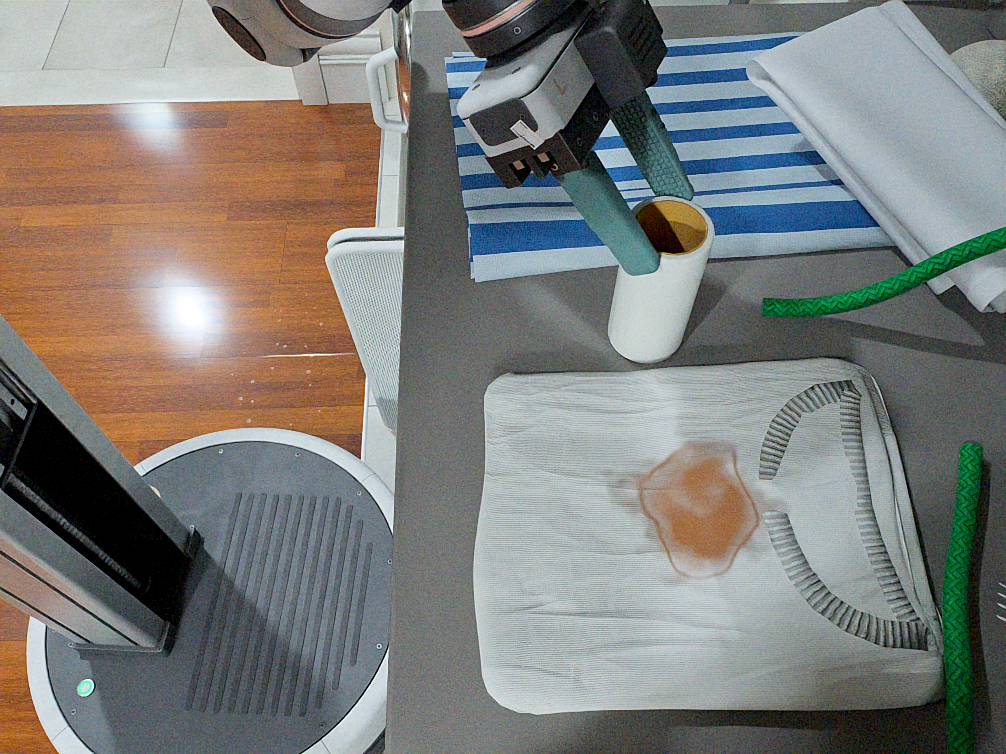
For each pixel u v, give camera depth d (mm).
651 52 374
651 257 429
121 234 1793
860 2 720
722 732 408
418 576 449
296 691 1048
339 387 1591
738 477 460
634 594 431
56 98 2016
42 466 946
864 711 414
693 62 664
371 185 1872
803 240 563
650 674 408
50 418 849
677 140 620
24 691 1296
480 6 354
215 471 1209
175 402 1572
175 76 2060
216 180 1879
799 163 610
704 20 706
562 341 531
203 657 1070
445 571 451
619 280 482
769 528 451
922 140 530
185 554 1122
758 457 472
